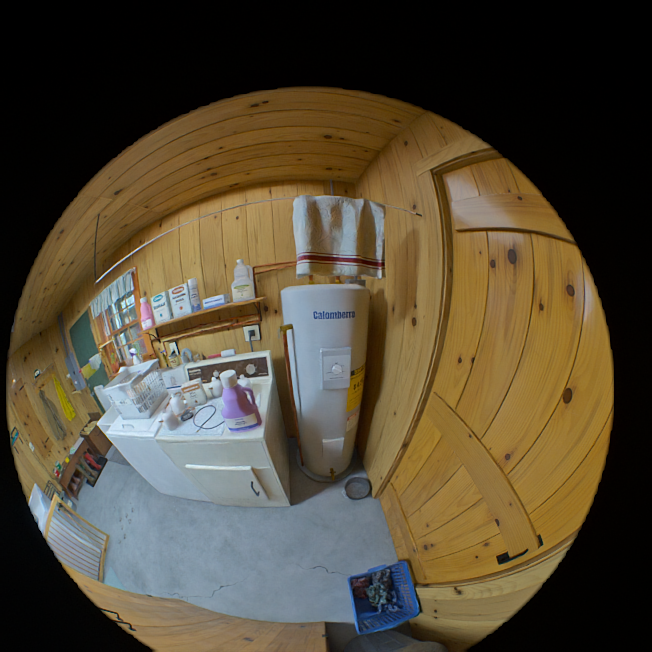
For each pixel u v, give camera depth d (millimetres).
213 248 872
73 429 965
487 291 277
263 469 901
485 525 258
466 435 430
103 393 1270
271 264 982
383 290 857
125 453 828
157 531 847
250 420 759
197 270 939
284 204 757
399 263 634
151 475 985
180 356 1283
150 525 869
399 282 686
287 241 931
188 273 934
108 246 413
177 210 589
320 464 1360
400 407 875
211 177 389
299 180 636
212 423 831
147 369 829
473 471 375
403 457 897
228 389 671
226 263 958
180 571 605
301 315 774
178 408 880
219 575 684
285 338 844
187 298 960
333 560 854
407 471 844
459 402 483
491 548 182
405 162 207
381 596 486
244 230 839
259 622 370
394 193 409
